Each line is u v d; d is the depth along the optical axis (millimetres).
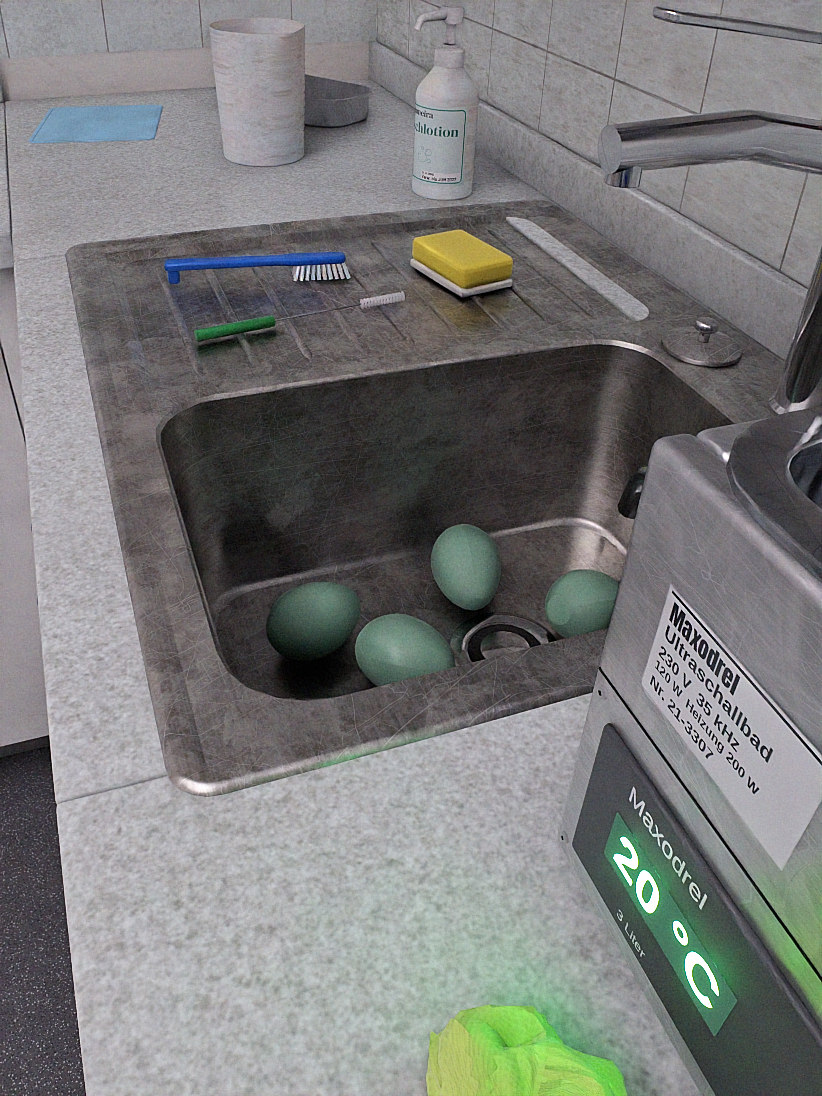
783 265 747
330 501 761
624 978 342
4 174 1082
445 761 421
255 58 1040
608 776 310
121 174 1090
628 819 302
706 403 699
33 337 743
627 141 480
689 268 844
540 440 805
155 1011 326
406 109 1382
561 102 1015
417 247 867
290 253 908
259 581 780
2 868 1337
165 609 490
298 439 717
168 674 452
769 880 238
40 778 1467
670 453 246
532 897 368
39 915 1282
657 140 485
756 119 501
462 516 822
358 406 720
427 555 820
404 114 1357
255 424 696
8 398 1057
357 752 420
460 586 735
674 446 247
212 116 1317
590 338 768
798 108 695
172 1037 319
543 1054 280
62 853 376
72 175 1083
